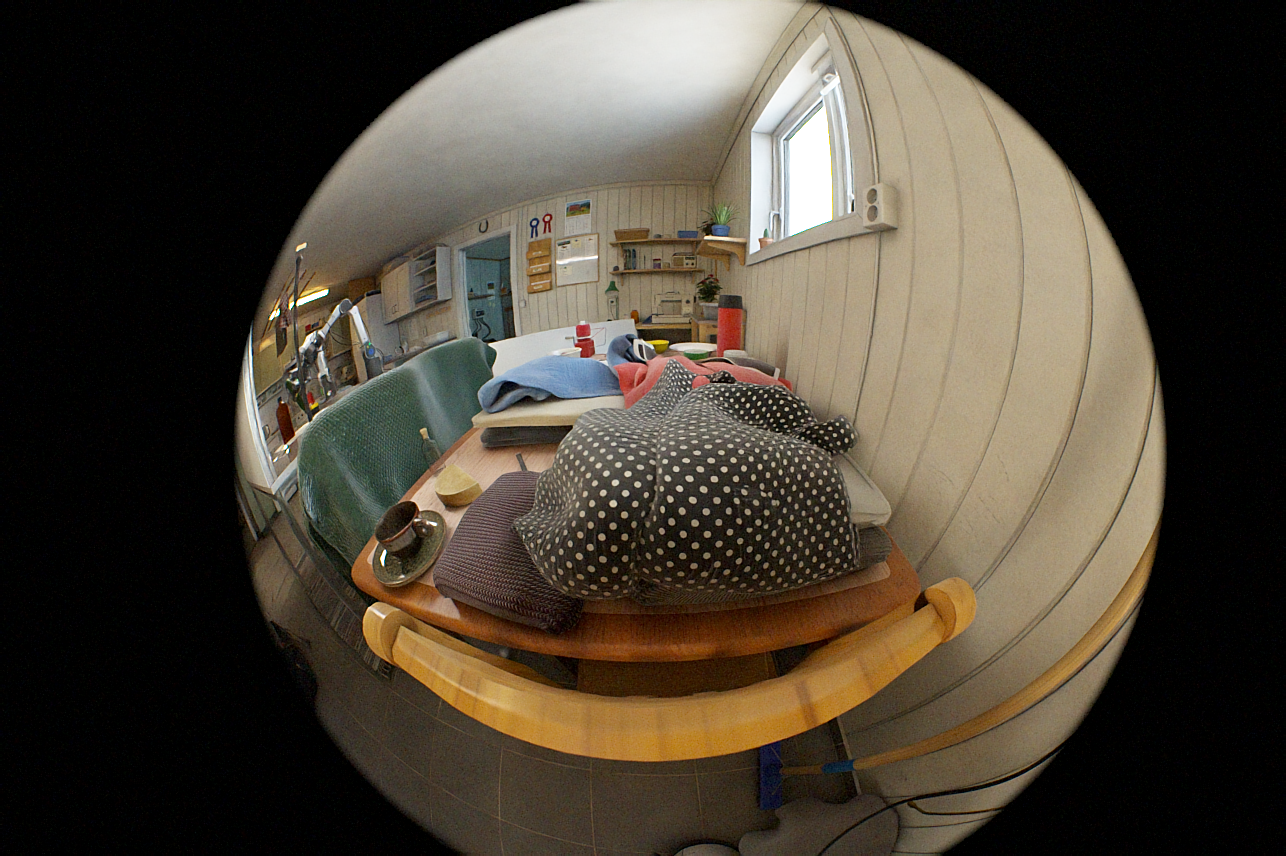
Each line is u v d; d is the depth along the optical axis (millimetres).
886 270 427
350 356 2112
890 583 279
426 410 566
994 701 137
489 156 854
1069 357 109
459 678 67
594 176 1775
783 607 268
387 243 1168
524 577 231
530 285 2437
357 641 402
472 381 909
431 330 2462
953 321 301
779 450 260
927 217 270
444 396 744
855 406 611
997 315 212
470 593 209
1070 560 106
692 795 391
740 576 216
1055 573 126
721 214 1267
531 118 629
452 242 1953
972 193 153
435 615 205
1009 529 220
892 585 276
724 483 230
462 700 58
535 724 58
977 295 237
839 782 369
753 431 281
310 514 151
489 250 3405
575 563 200
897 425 478
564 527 212
